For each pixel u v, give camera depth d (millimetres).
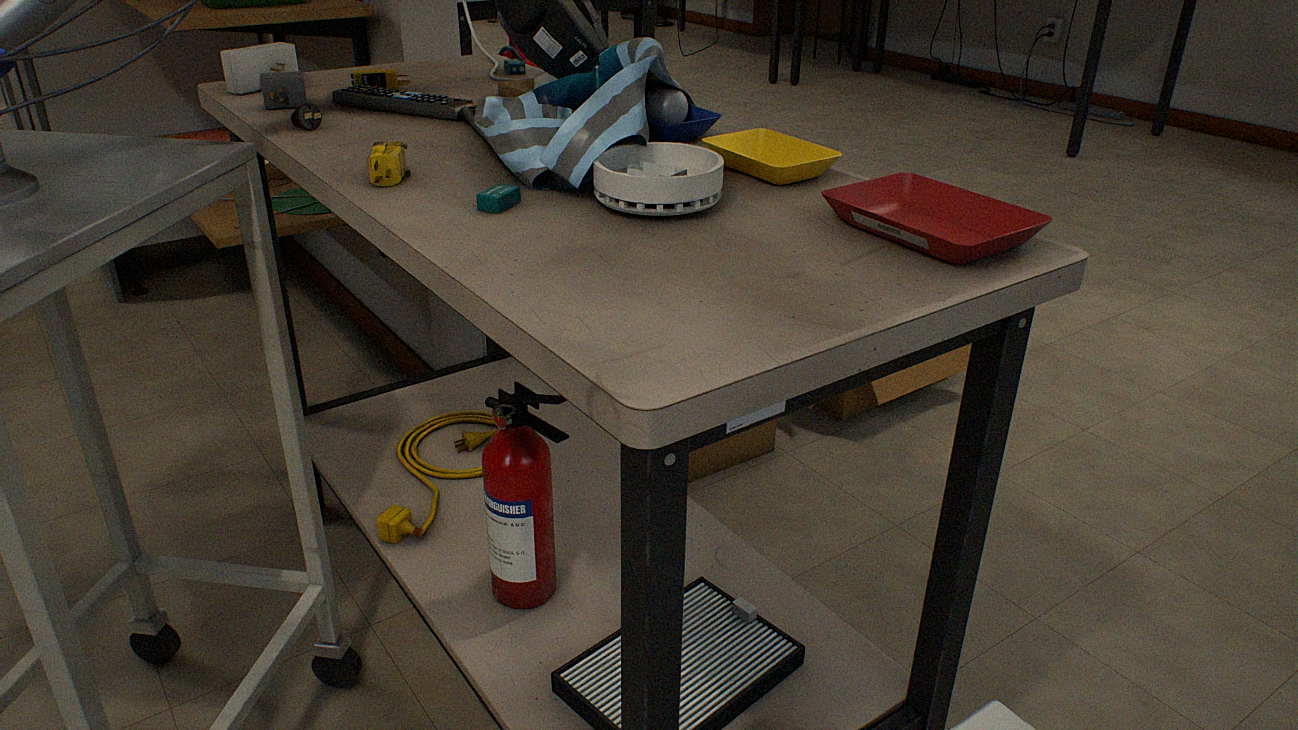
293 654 1516
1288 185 3789
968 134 4442
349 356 2416
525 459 1192
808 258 863
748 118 4671
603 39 1132
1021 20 5128
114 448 2033
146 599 1439
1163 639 1565
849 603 1633
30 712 1408
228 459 2001
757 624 1244
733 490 1921
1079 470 1998
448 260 850
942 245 835
